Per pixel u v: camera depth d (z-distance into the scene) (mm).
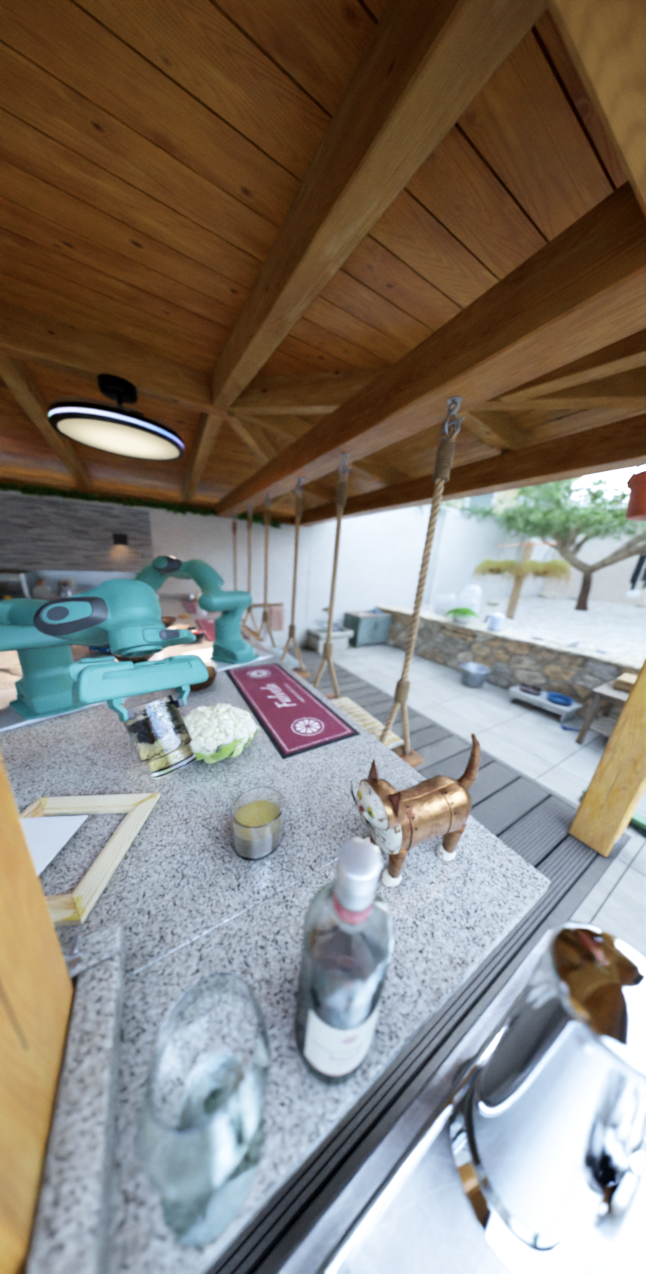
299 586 3783
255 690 1004
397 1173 245
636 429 1046
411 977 323
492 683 3064
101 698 429
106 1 402
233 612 1286
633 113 276
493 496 9554
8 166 618
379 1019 292
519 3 297
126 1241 192
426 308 862
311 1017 235
